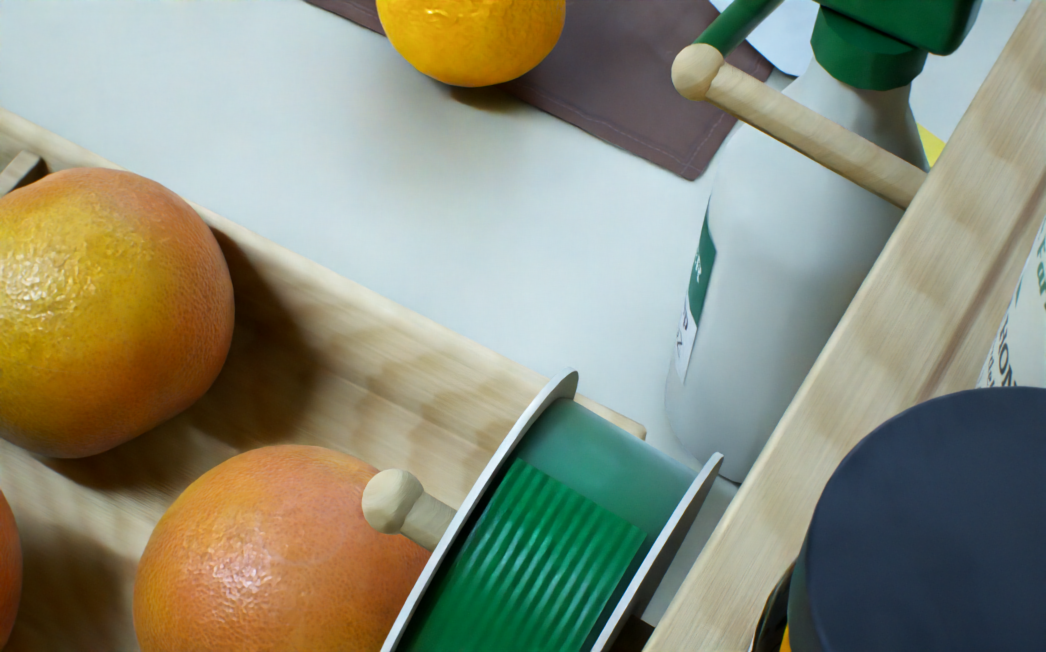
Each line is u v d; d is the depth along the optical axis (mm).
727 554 419
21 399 750
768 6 710
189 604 687
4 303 742
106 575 780
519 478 440
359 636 685
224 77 921
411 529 469
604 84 936
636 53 947
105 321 742
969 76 958
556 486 440
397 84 927
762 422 799
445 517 468
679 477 458
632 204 902
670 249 891
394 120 916
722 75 545
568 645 433
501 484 439
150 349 750
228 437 816
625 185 908
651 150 917
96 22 932
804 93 719
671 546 468
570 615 434
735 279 758
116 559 784
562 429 455
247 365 835
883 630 300
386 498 467
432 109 921
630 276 882
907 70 695
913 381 445
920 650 298
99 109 906
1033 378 391
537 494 439
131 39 928
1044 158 482
